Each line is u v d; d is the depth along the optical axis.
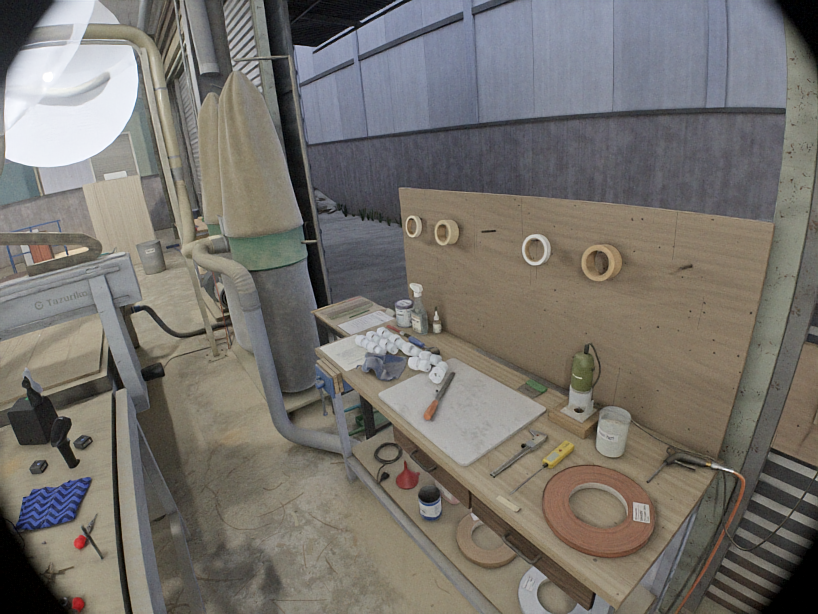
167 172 3.218
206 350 4.004
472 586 1.481
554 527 0.954
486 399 1.482
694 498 0.990
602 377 1.365
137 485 1.206
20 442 1.303
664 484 1.050
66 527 0.971
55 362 1.955
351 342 2.028
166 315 5.037
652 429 1.253
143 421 2.931
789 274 0.863
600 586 0.817
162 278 6.739
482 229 1.638
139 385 2.023
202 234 5.857
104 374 1.839
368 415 2.374
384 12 5.225
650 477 1.072
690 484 1.035
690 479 1.051
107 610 0.753
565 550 0.912
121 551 0.949
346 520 2.030
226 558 1.839
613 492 1.043
